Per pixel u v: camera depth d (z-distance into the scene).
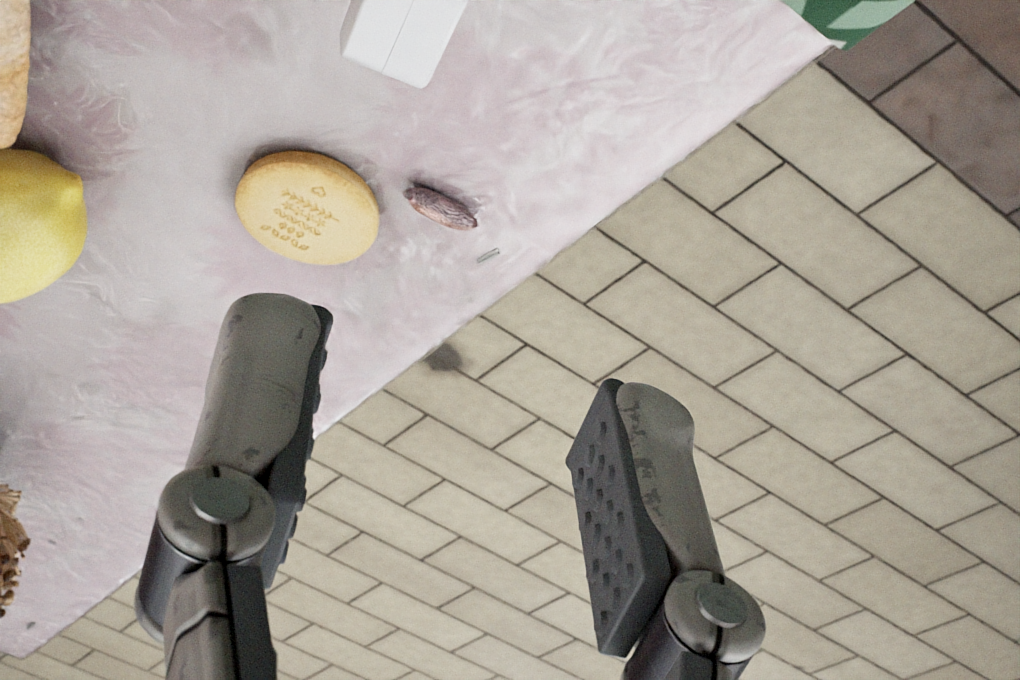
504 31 0.485
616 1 0.470
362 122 0.527
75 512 0.786
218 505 0.136
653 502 0.162
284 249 0.573
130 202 0.578
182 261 0.603
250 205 0.555
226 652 0.124
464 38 0.490
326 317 0.170
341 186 0.540
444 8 0.346
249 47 0.505
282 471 0.145
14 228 0.523
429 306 0.607
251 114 0.531
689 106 0.502
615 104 0.505
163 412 0.697
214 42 0.505
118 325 0.645
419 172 0.544
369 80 0.510
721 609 0.149
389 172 0.546
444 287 0.596
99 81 0.527
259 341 0.160
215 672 0.122
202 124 0.538
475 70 0.501
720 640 0.146
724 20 0.470
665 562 0.155
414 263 0.586
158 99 0.530
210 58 0.511
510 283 0.590
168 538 0.134
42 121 0.547
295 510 0.144
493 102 0.511
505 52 0.492
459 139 0.528
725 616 0.149
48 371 0.681
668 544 0.157
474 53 0.495
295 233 0.565
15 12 0.464
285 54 0.505
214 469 0.140
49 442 0.732
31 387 0.694
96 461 0.741
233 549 0.134
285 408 0.152
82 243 0.551
